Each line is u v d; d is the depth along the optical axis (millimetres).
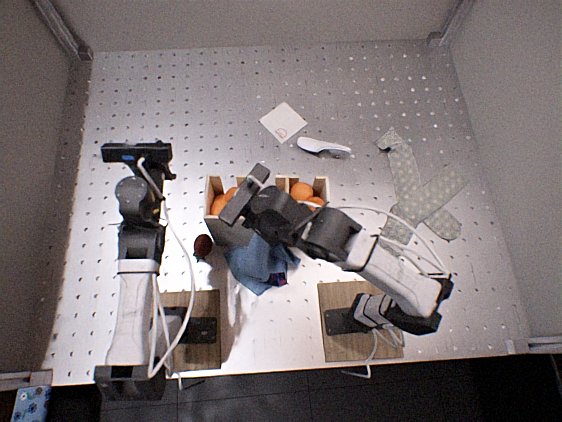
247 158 1272
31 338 1067
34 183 1135
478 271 1146
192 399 1739
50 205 1206
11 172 1032
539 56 996
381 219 1201
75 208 1203
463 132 1315
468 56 1321
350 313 952
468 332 1084
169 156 701
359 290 1109
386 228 1184
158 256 729
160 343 794
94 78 1379
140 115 1326
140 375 626
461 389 1765
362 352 1050
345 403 1740
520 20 1058
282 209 599
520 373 1420
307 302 1109
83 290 1114
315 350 1063
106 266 1140
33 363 1044
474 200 1227
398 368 1794
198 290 1105
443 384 1772
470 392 1761
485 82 1233
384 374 1784
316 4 1285
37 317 1087
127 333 651
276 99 1355
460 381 1777
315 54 1428
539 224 1028
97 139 1291
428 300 633
